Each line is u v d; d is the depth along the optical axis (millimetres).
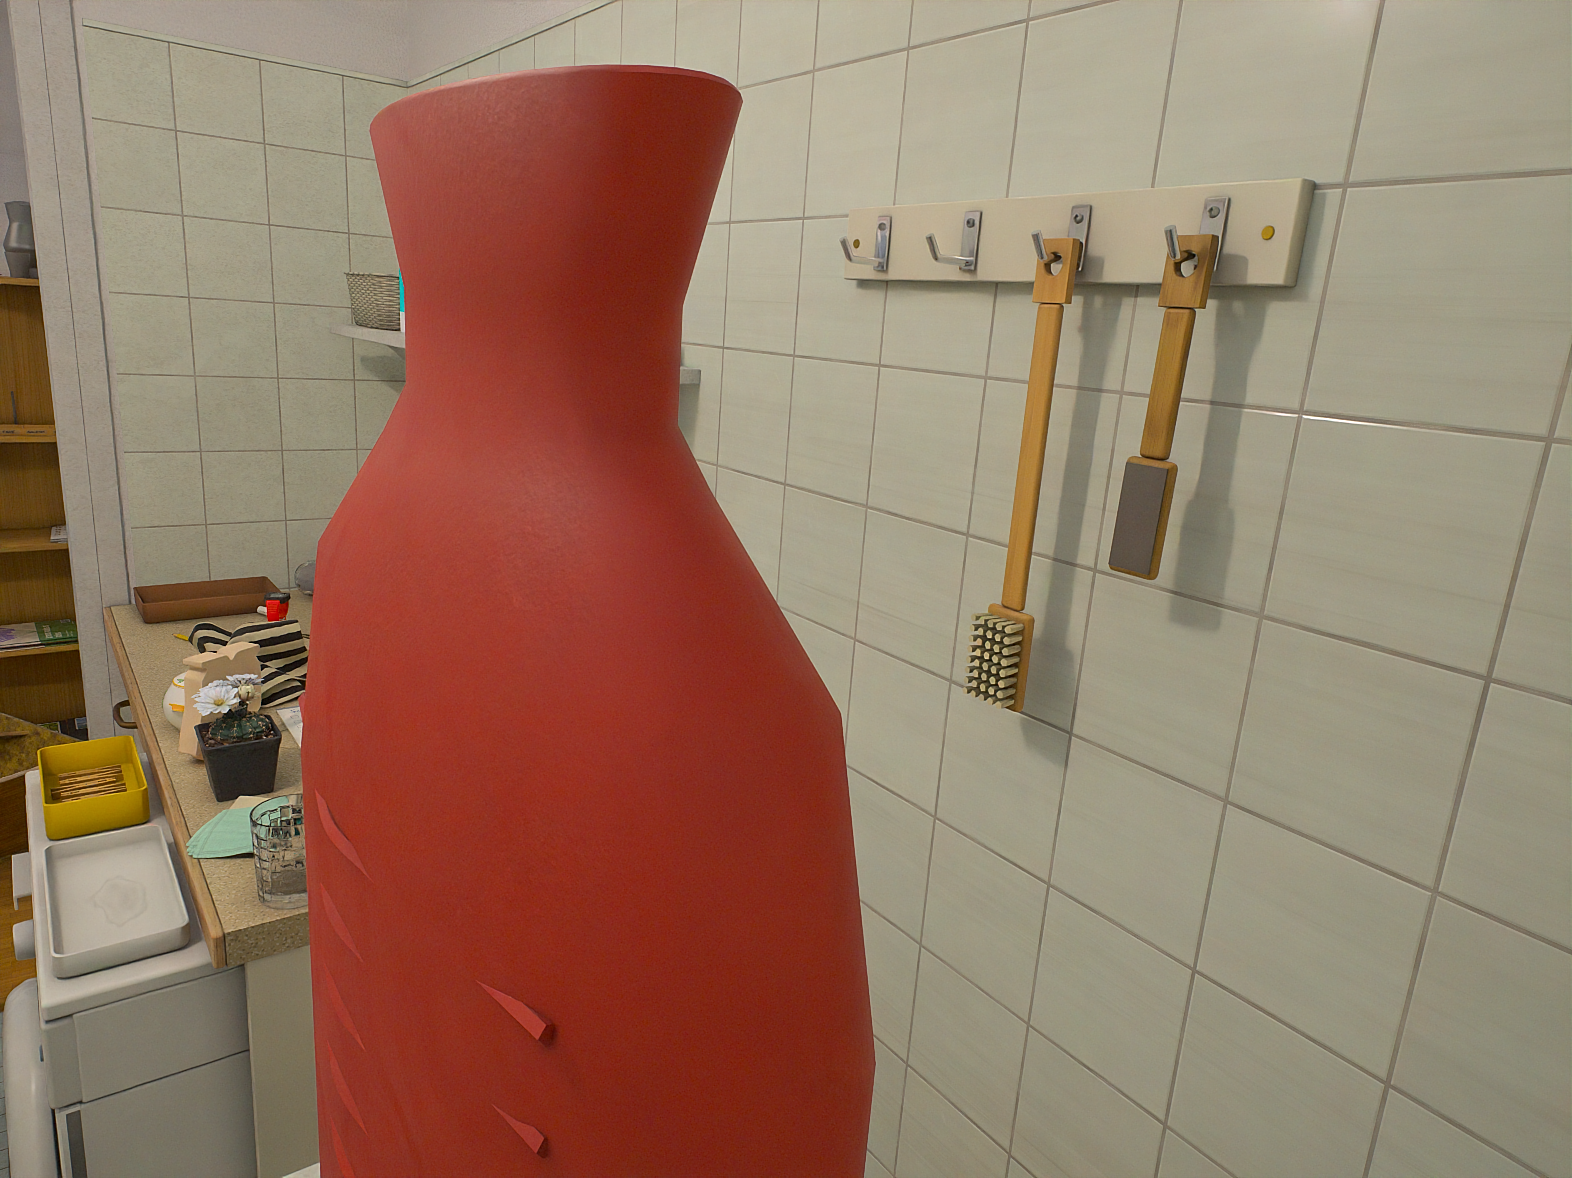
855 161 1082
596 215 143
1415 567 683
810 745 133
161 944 1089
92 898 1179
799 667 144
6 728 3008
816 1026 131
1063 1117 975
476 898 149
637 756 131
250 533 2193
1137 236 805
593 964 136
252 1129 1166
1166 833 855
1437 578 673
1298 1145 789
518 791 142
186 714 1401
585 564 145
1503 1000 667
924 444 1039
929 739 1074
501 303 158
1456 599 666
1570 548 615
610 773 133
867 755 1158
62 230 1881
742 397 1289
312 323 2166
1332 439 718
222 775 1305
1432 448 669
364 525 190
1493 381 638
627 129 136
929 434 1032
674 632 137
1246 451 769
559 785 137
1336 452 717
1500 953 665
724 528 153
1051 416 909
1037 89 889
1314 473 730
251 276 2081
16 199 3097
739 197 1254
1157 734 853
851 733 1177
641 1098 133
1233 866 809
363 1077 188
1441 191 651
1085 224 837
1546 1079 652
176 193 1976
